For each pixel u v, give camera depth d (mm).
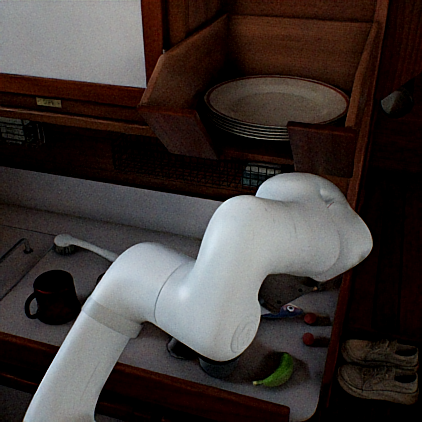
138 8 869
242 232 493
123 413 1017
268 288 795
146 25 874
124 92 951
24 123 1298
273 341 1049
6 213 1459
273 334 1065
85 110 1021
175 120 749
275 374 949
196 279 510
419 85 3259
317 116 924
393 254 2833
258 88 1027
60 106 1033
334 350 980
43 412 549
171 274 538
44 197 1442
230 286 493
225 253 495
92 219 1424
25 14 939
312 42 1020
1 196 1492
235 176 1123
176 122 756
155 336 1063
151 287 539
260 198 519
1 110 1069
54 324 1090
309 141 714
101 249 1260
